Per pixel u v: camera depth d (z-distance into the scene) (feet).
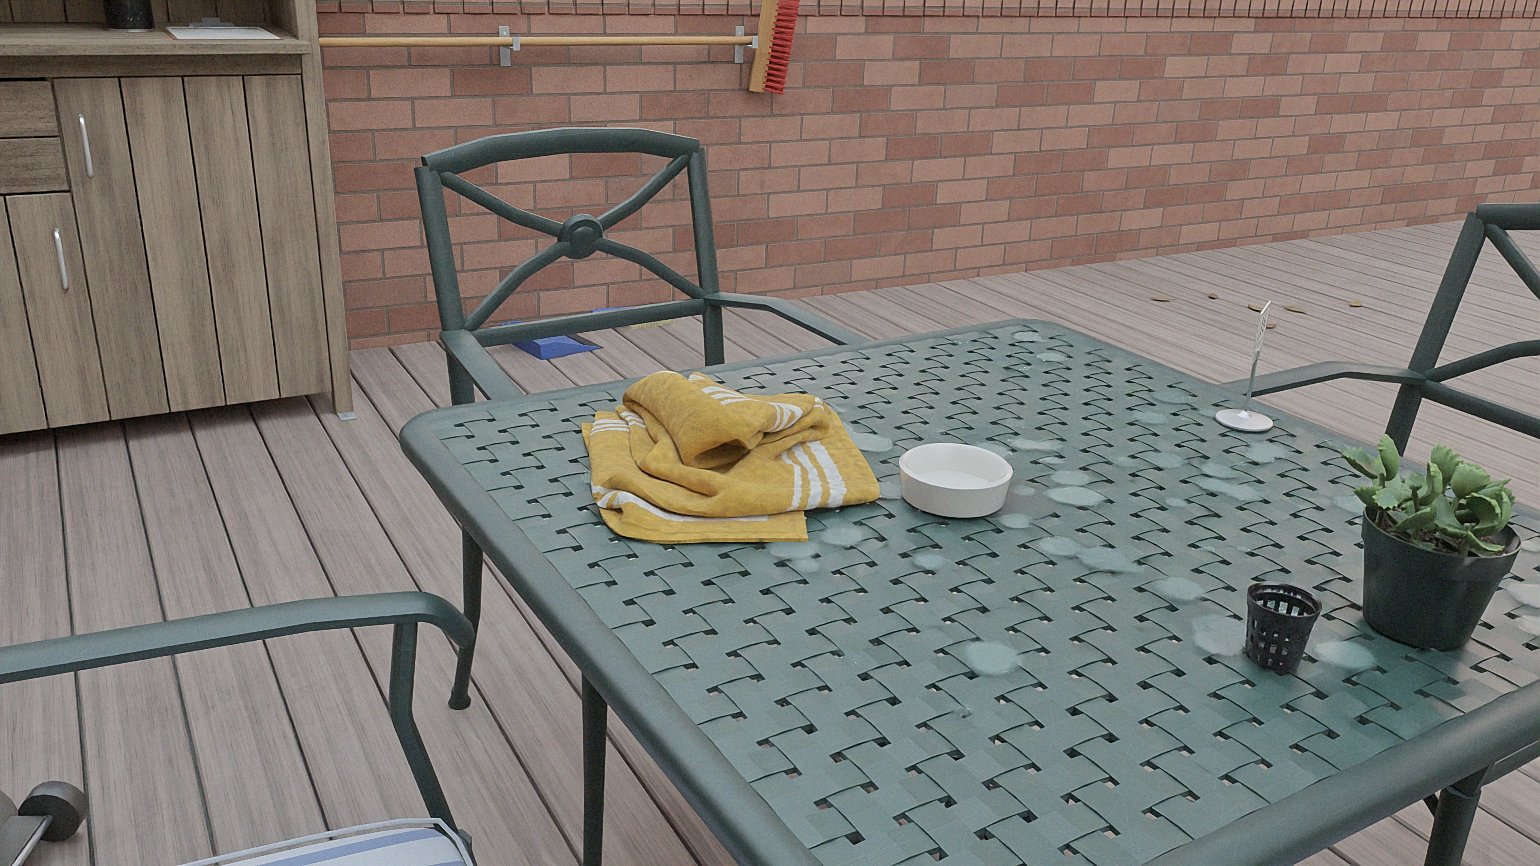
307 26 9.454
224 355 9.983
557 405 4.426
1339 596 3.360
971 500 3.657
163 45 8.864
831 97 13.796
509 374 11.726
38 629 7.329
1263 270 16.624
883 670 2.932
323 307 10.235
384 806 6.010
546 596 3.182
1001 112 15.009
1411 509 3.089
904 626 3.120
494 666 7.159
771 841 2.362
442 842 3.575
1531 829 6.198
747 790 2.497
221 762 6.268
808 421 4.105
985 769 2.598
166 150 9.282
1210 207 17.334
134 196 9.283
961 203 15.185
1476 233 5.740
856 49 13.743
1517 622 3.264
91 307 9.451
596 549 3.428
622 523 3.504
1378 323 14.495
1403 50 18.177
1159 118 16.296
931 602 3.236
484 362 5.354
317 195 9.905
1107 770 2.611
